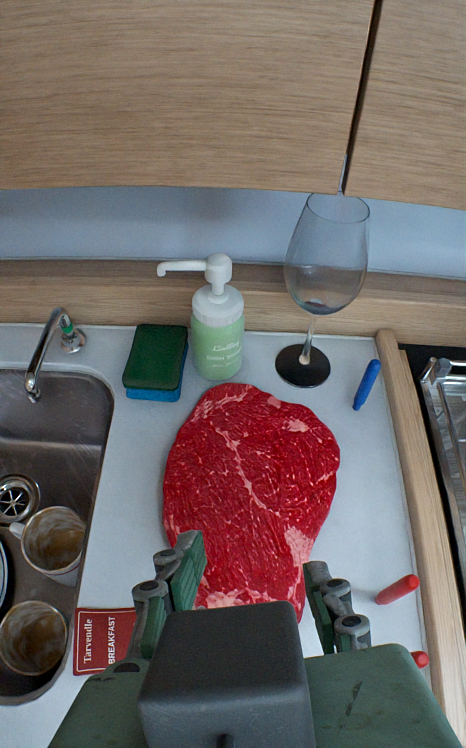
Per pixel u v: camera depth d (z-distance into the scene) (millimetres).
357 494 452
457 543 449
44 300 552
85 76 274
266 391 530
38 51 258
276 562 390
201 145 319
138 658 116
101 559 400
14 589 523
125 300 551
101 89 283
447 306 542
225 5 239
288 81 278
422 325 570
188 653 82
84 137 312
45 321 583
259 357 562
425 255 602
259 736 67
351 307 551
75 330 555
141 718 69
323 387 537
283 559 392
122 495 442
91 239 598
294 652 78
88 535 426
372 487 458
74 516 519
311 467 453
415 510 423
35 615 476
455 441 485
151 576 393
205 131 310
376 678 91
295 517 418
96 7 237
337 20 243
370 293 546
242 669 75
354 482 461
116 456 469
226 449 460
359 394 491
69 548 558
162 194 543
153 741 68
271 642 83
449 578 412
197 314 465
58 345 563
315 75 274
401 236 580
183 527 409
